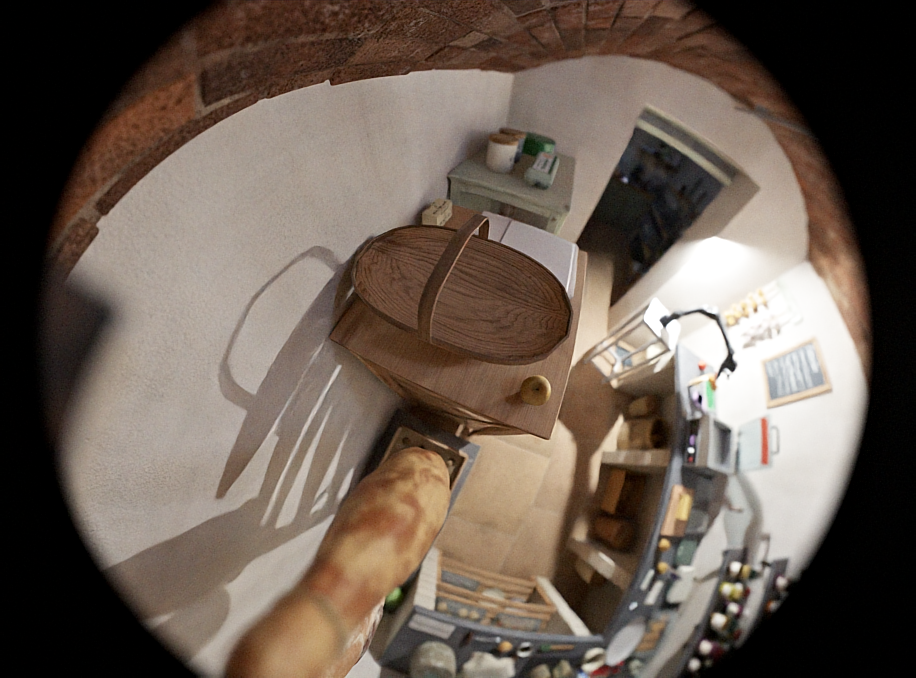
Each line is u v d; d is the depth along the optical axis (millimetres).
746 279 757
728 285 898
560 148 943
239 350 279
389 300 481
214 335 224
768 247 506
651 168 2121
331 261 423
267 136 163
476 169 711
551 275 463
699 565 468
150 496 112
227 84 63
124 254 72
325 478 739
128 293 88
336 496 903
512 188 654
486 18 135
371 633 159
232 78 61
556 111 755
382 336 517
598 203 2816
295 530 580
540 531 1390
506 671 350
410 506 184
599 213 3003
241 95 91
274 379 381
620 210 2691
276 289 318
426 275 538
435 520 210
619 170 2207
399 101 314
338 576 77
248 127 133
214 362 234
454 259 332
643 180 2369
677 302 1330
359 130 290
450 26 144
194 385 203
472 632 505
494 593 1056
